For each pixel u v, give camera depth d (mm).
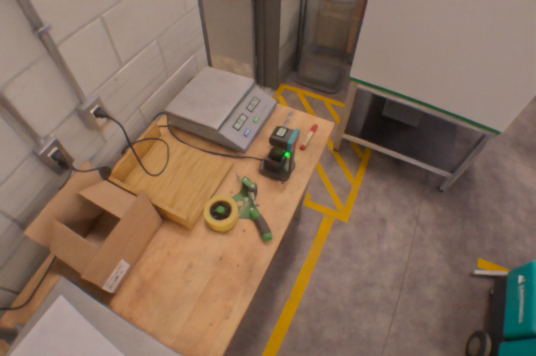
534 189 2121
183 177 1091
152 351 685
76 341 686
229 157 1156
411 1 1214
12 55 620
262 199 1057
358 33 2601
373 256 1850
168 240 969
